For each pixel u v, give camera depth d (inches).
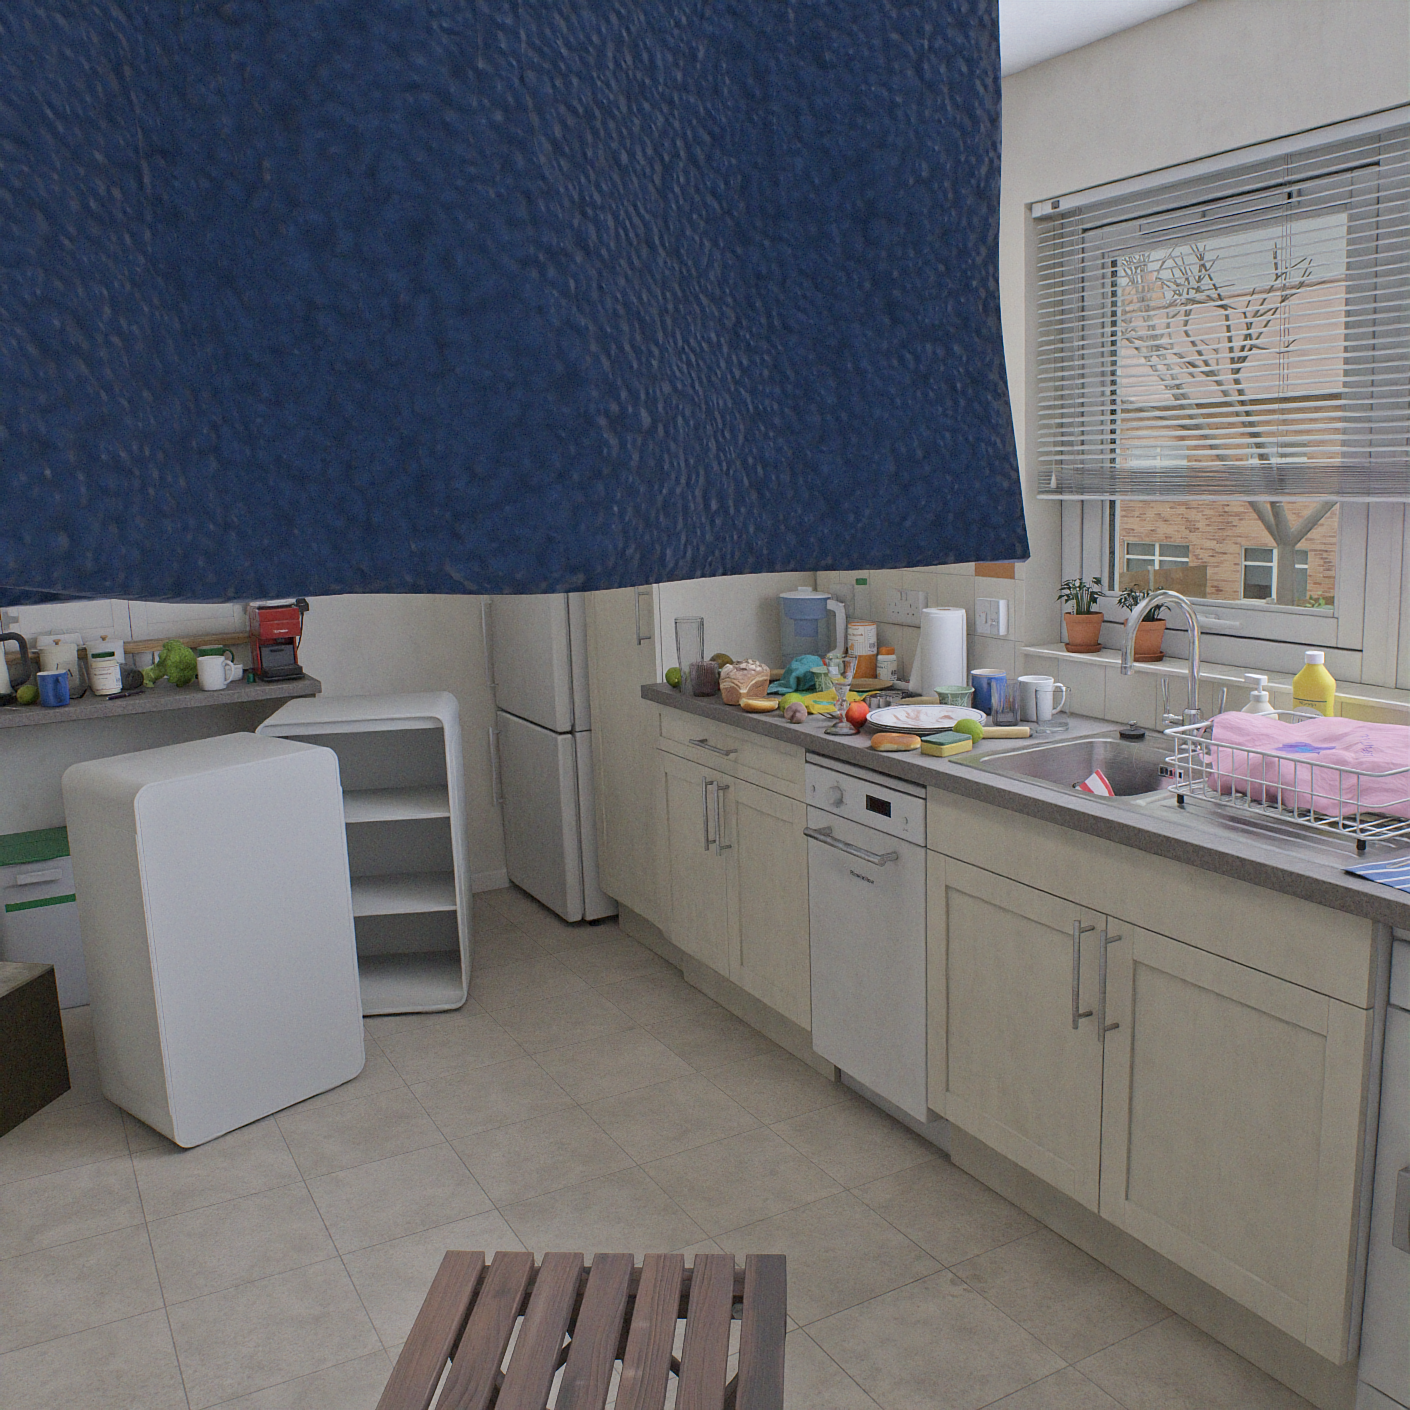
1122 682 115.20
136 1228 104.76
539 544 7.49
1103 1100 90.39
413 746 155.59
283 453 7.35
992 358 9.18
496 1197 108.28
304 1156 115.81
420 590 7.62
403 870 157.90
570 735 167.14
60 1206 108.22
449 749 142.39
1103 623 122.83
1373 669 98.56
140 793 110.71
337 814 126.08
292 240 7.00
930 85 8.52
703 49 8.17
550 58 7.32
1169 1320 89.08
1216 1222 82.78
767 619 154.04
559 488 7.46
